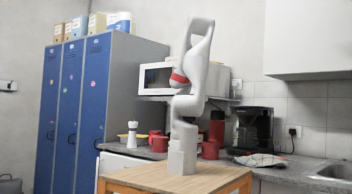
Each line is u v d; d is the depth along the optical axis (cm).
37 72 253.1
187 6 207.4
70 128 196.7
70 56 203.4
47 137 209.0
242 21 177.2
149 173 88.3
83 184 181.3
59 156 203.7
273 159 111.9
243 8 177.4
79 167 185.8
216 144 124.4
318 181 91.1
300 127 148.5
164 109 211.2
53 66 219.8
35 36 251.2
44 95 226.1
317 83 145.5
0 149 231.1
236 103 174.8
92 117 180.3
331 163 125.0
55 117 211.8
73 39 203.0
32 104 250.2
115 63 175.1
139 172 89.2
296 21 125.9
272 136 151.0
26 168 247.2
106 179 81.9
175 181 79.6
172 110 89.6
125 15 185.9
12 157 238.2
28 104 247.6
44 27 257.3
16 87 237.9
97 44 182.8
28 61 247.0
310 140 145.7
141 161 139.8
